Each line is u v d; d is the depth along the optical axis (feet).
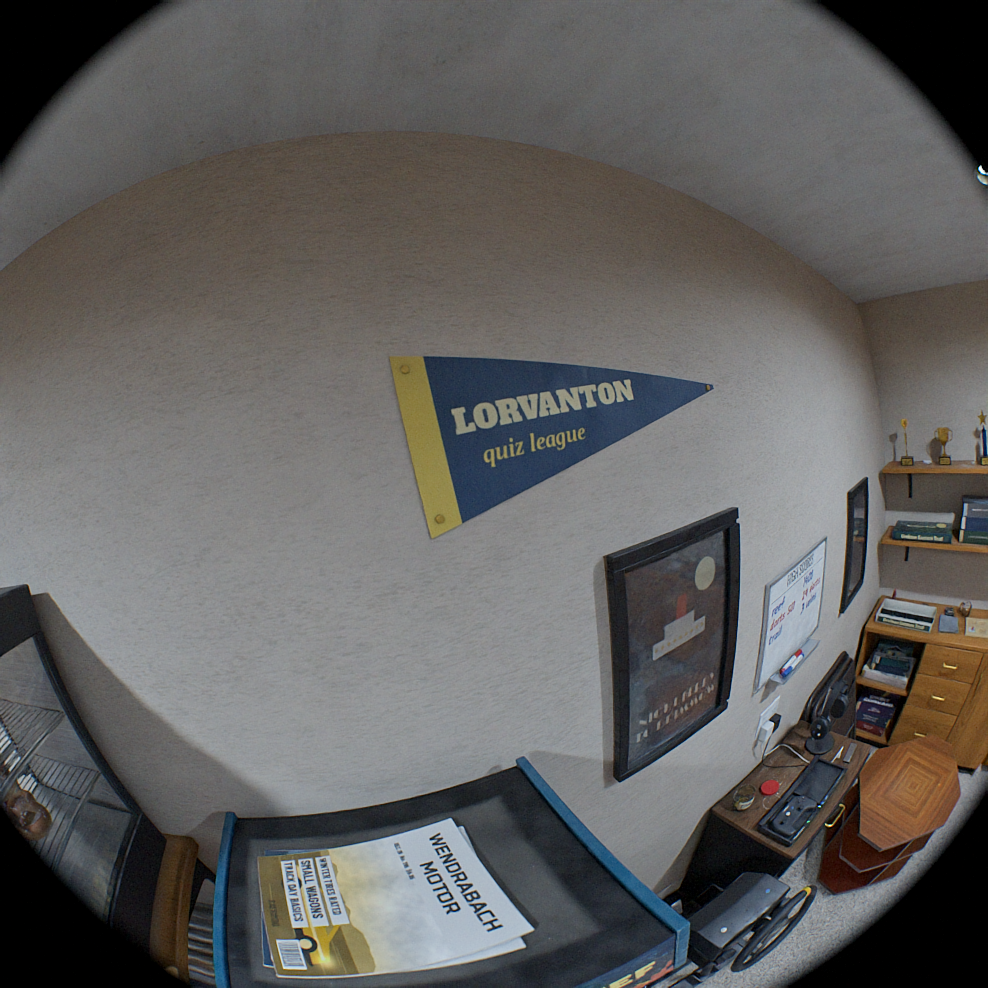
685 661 2.031
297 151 1.230
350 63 0.815
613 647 1.808
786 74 0.566
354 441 1.416
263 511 1.294
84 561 0.956
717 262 2.222
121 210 0.882
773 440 2.404
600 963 0.371
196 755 1.103
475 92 1.185
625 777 1.864
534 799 1.280
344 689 1.392
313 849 0.954
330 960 0.357
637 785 2.020
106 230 0.865
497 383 1.603
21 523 0.764
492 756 1.626
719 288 2.203
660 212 2.021
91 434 0.977
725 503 2.158
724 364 2.172
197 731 1.124
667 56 0.793
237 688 1.223
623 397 1.835
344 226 1.358
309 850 0.934
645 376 1.890
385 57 0.833
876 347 3.957
